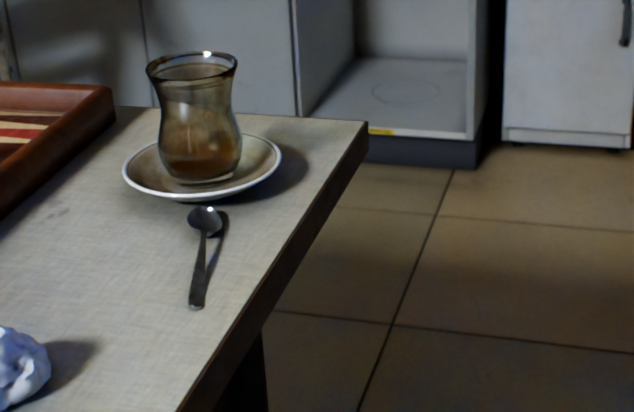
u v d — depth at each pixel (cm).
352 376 172.0
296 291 198.4
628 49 234.2
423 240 214.5
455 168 246.1
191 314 54.8
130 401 48.0
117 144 77.6
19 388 47.5
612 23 232.6
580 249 207.4
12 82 82.5
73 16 251.4
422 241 214.1
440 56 286.8
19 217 66.9
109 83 257.1
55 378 50.1
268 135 77.6
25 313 55.8
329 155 73.4
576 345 176.7
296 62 241.1
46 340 53.2
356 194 236.7
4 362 46.8
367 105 256.5
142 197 68.6
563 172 241.5
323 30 259.0
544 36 238.7
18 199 68.1
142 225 64.8
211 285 57.5
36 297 57.3
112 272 59.5
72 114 75.2
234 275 58.4
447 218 223.1
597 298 190.2
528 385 167.1
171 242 62.5
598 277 197.0
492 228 217.8
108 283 58.3
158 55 249.1
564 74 241.3
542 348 176.5
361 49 292.9
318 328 186.0
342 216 226.8
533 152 253.2
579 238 211.6
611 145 247.8
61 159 73.5
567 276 198.0
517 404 162.8
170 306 55.6
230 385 79.2
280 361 177.2
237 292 56.6
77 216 66.5
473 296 193.2
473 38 225.5
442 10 280.6
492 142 260.4
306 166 71.9
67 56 257.2
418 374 171.5
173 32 245.0
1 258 61.8
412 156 248.1
